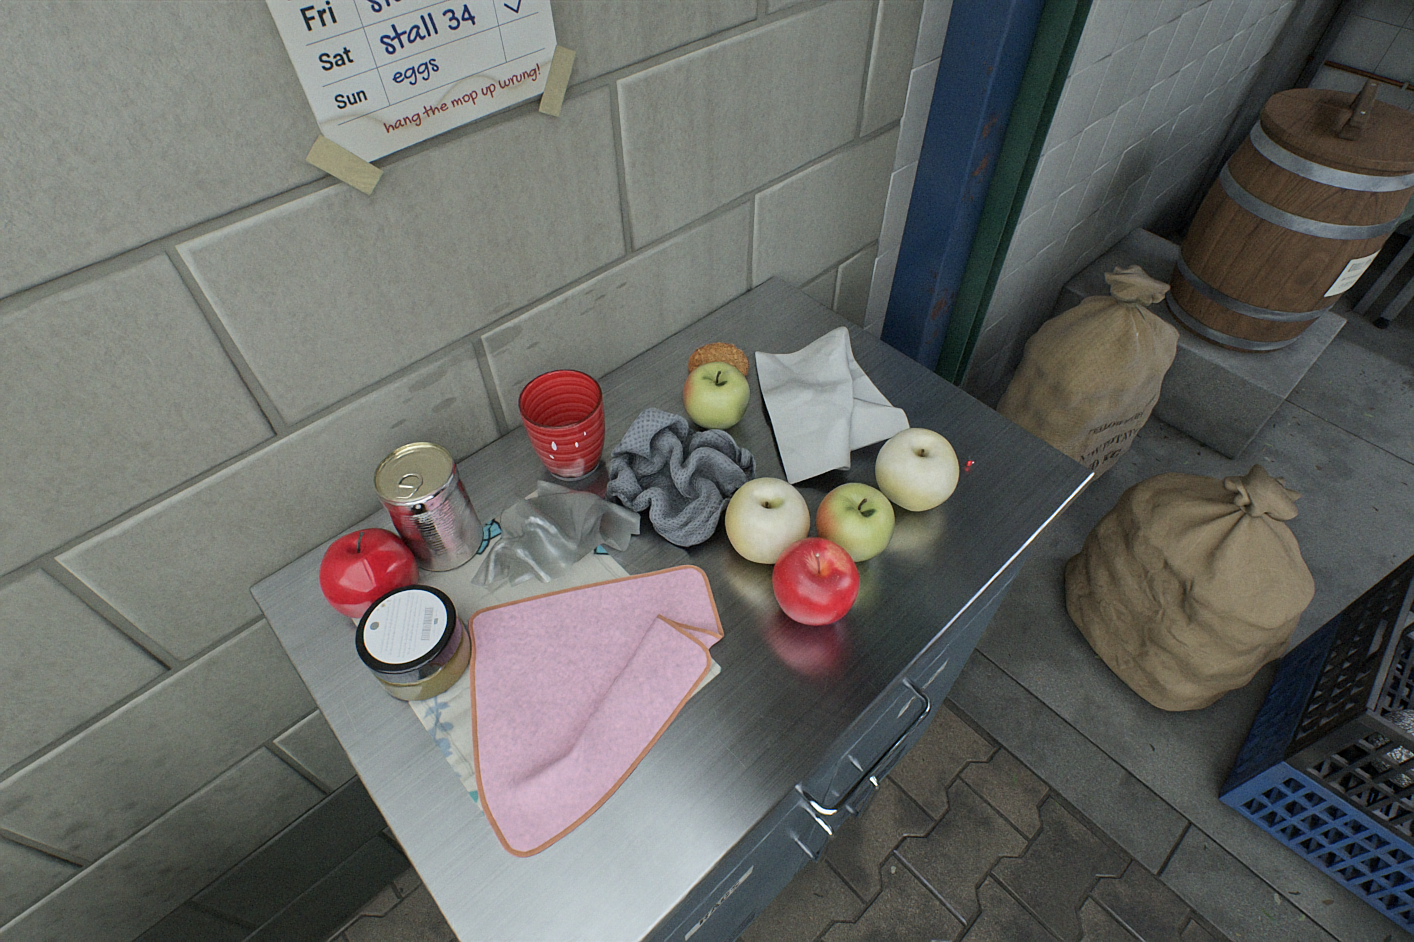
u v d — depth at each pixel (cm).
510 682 66.7
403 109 57.5
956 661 106.8
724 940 107.4
